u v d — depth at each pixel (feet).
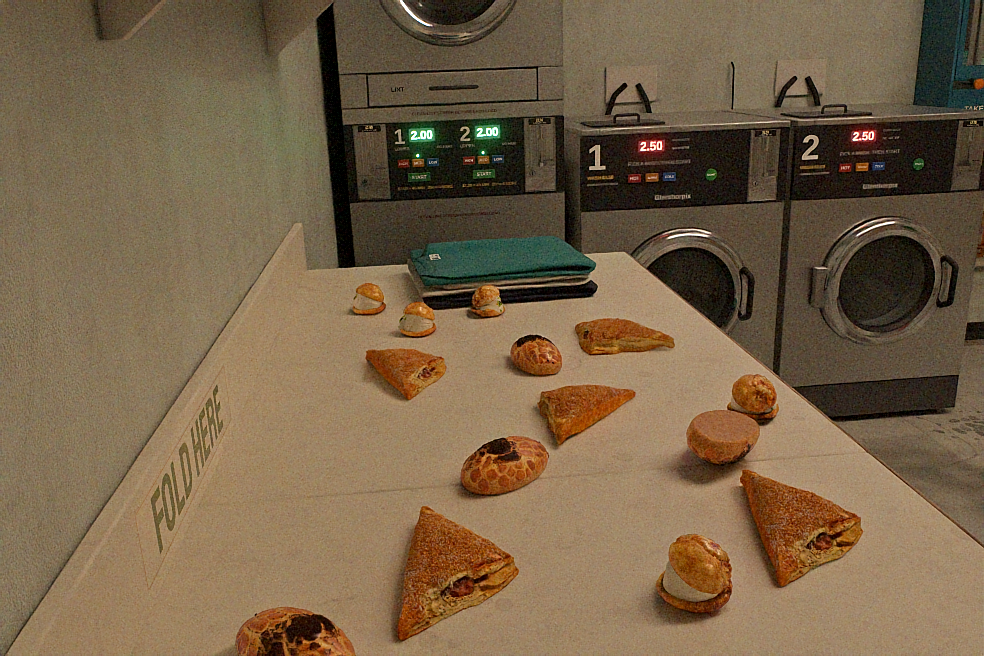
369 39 8.236
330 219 8.432
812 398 9.912
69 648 1.664
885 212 9.311
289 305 4.869
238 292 3.796
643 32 10.963
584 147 8.747
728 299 9.333
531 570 2.274
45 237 1.828
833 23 11.179
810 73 11.296
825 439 2.976
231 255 3.699
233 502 2.699
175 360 2.745
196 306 3.052
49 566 1.745
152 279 2.558
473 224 8.878
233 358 3.307
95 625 1.798
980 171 9.270
